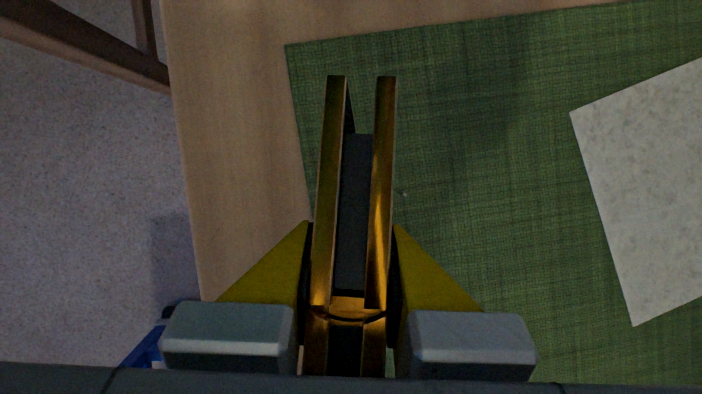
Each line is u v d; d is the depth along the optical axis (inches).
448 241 7.55
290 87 7.01
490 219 7.56
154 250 36.33
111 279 36.35
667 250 7.92
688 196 7.81
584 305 7.96
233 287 3.32
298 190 7.26
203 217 7.18
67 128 34.35
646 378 8.31
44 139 34.31
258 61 6.91
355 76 7.01
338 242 3.89
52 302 36.17
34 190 34.78
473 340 2.74
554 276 7.82
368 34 6.94
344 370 3.65
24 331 36.29
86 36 18.63
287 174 7.21
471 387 2.33
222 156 7.07
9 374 2.25
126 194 35.49
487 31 7.10
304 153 7.11
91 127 34.51
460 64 7.14
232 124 7.01
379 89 3.98
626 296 7.98
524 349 2.69
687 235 7.92
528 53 7.21
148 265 36.46
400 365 3.21
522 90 7.29
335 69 6.97
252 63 6.91
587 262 7.85
